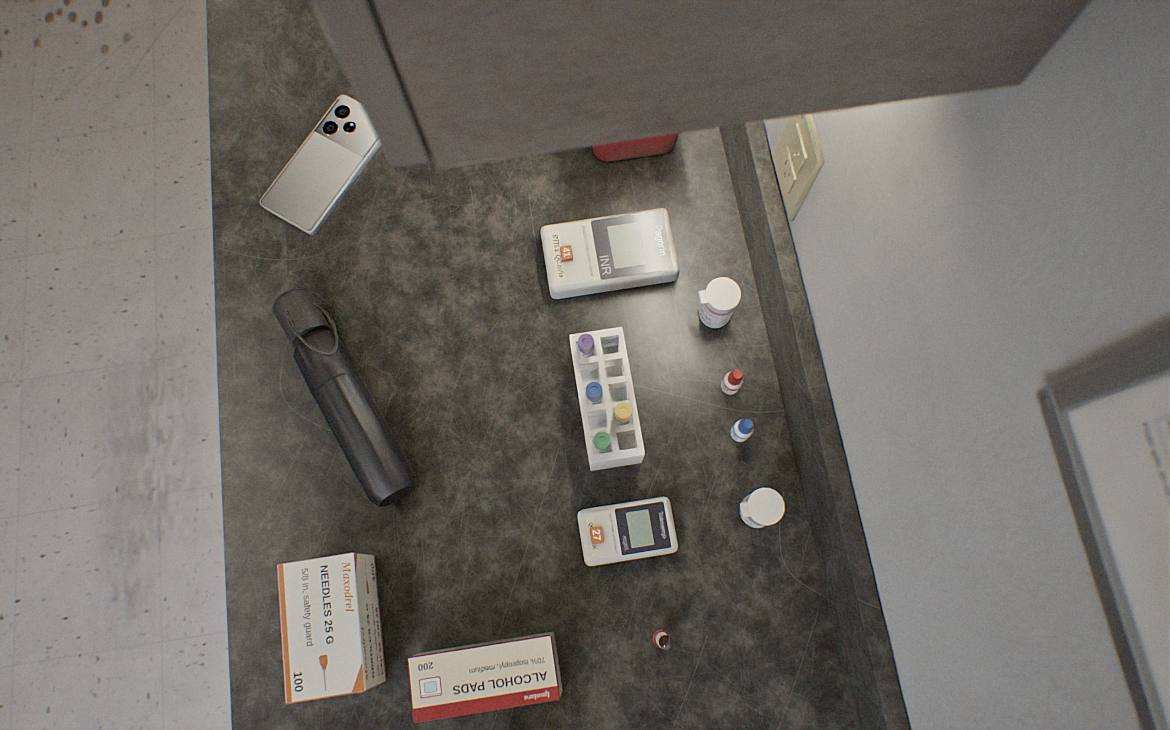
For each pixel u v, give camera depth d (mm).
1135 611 356
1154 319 324
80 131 1986
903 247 546
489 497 825
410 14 277
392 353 867
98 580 1696
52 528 1727
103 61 2040
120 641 1662
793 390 796
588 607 794
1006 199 415
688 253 892
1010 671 487
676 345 864
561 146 377
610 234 866
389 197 917
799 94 365
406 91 329
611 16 295
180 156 1962
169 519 1727
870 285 613
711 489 823
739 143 853
